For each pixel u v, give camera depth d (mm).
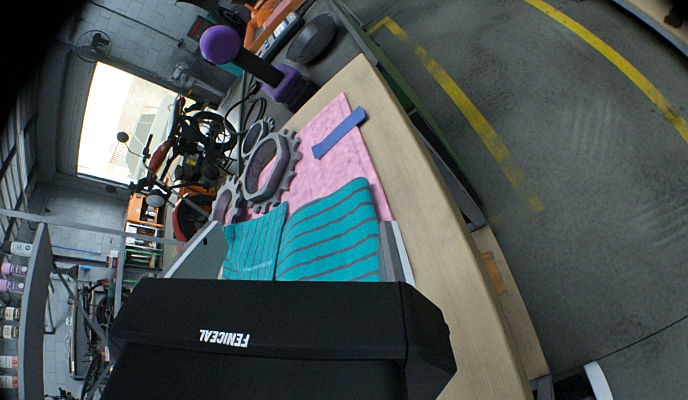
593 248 763
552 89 866
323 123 287
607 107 726
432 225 197
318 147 279
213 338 56
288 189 303
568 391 617
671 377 528
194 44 2614
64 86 1832
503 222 972
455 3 1189
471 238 206
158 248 5046
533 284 882
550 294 841
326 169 270
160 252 4801
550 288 843
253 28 947
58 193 3161
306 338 60
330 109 284
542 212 885
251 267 297
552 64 860
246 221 338
